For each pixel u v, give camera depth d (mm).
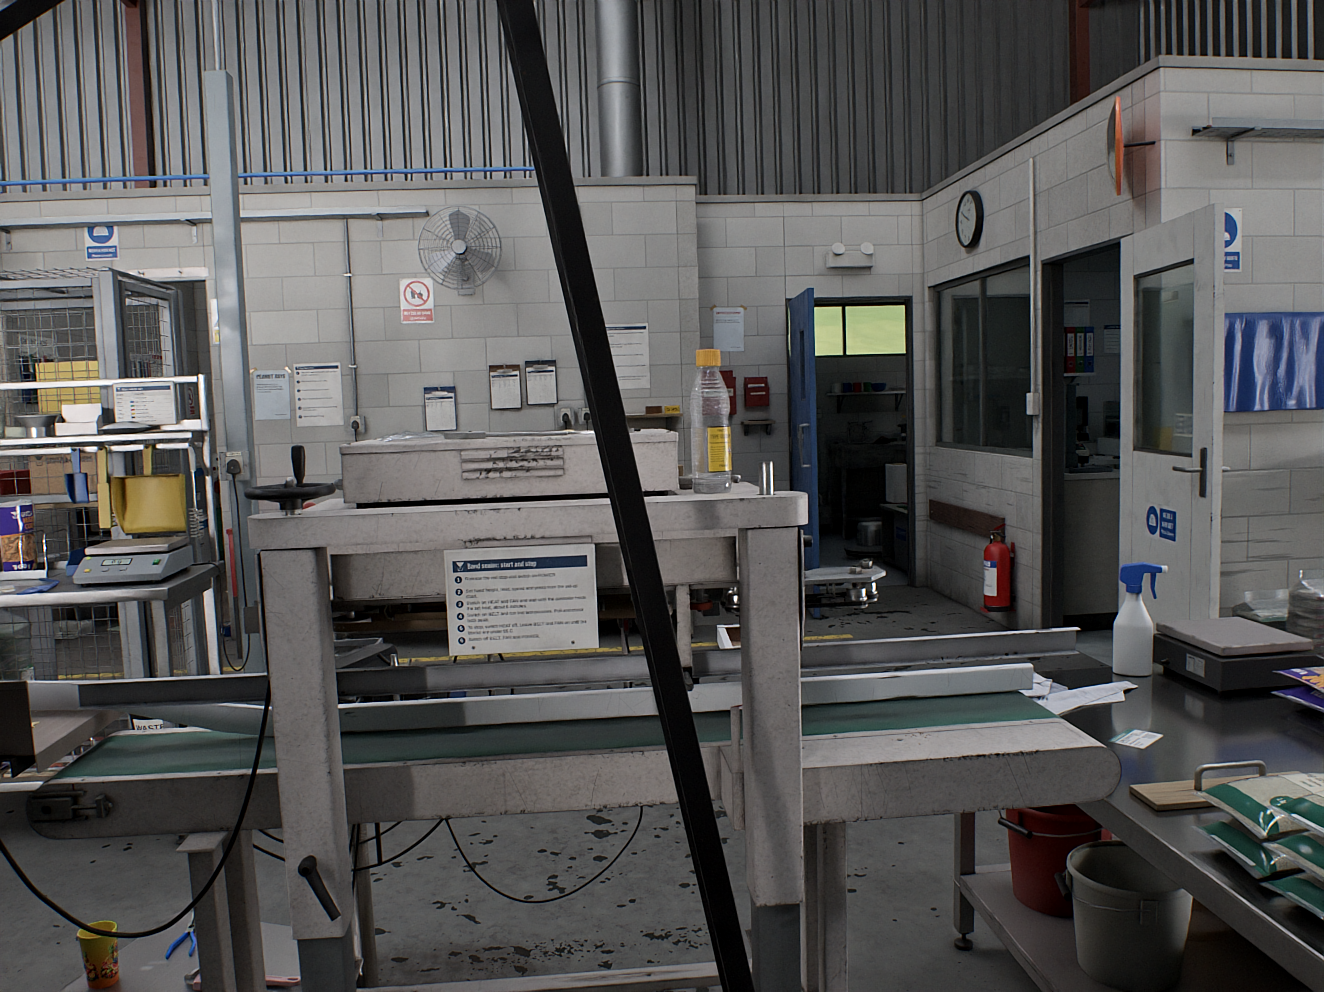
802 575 1481
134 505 3630
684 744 959
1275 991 1925
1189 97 4186
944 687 1931
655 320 6344
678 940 2608
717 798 1719
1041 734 1705
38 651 4781
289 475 6219
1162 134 4190
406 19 9641
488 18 9712
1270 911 1318
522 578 1440
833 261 6947
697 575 1548
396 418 6249
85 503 3759
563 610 1449
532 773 1684
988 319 6182
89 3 9348
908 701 1920
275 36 9540
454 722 1848
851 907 2746
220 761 1702
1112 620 5787
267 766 1673
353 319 6170
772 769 1504
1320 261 4309
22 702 1562
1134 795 1728
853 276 7040
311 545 1408
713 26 9923
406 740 1789
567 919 2734
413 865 3088
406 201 6135
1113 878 2139
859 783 1607
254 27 9514
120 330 3699
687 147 10006
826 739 1724
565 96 9884
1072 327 6929
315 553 1417
